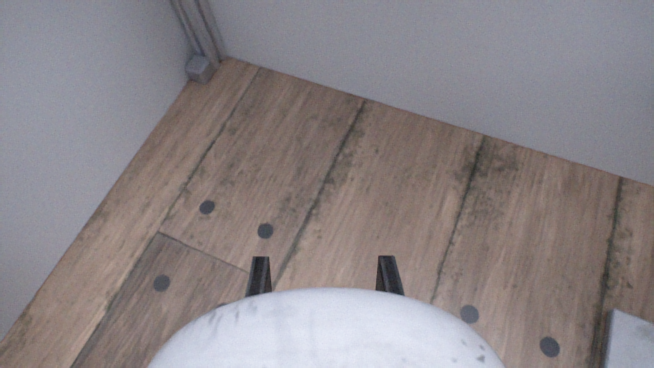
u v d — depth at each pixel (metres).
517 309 0.287
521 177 0.331
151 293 0.308
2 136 0.249
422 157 0.345
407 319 0.071
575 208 0.317
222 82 0.394
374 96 0.368
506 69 0.284
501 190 0.327
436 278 0.300
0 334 0.296
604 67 0.252
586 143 0.311
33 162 0.274
